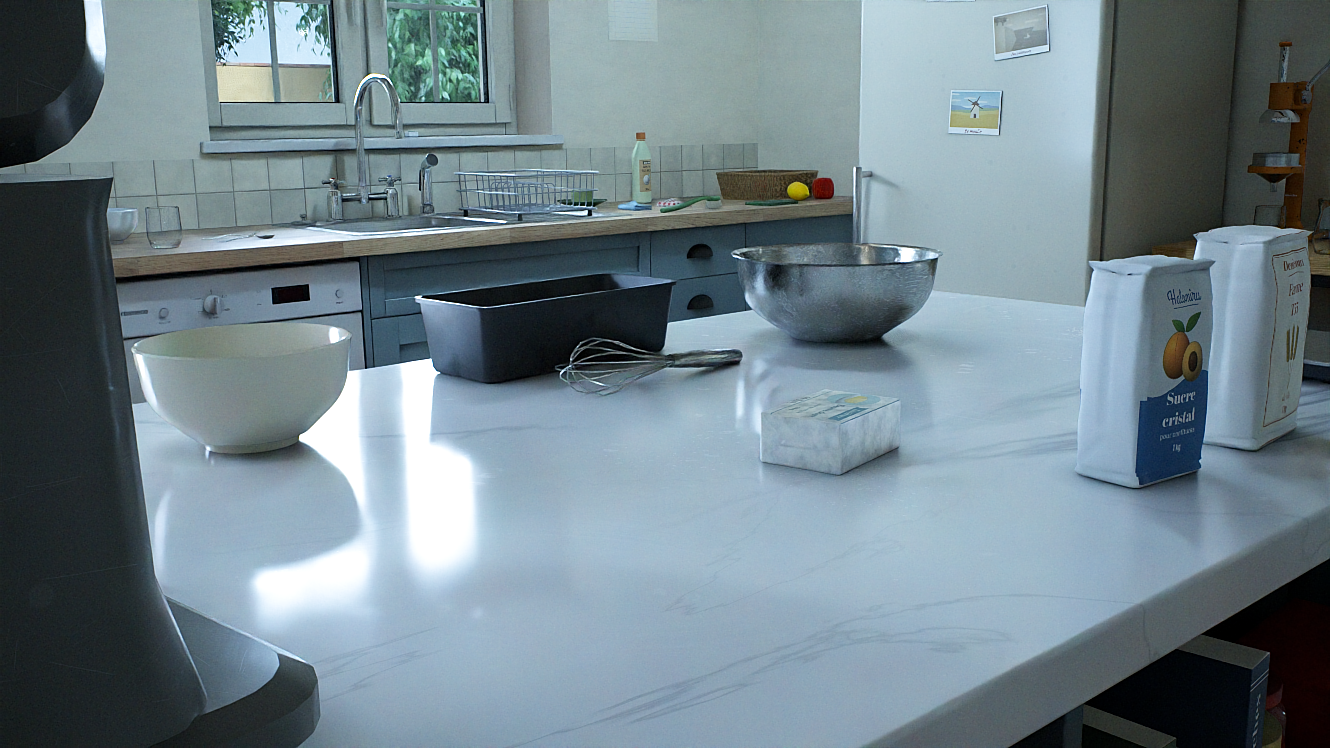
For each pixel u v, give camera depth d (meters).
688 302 3.647
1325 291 3.163
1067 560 0.730
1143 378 0.848
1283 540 0.778
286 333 1.093
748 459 0.958
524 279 3.256
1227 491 0.860
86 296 0.419
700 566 0.728
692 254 3.613
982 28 3.007
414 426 1.076
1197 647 0.943
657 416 1.102
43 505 0.415
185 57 3.159
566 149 3.988
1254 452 0.959
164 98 3.140
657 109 4.218
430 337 1.293
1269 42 3.176
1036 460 0.944
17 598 0.412
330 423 1.091
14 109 0.392
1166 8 2.950
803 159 4.407
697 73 4.314
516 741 0.524
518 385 1.240
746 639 0.625
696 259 3.643
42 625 0.419
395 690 0.573
